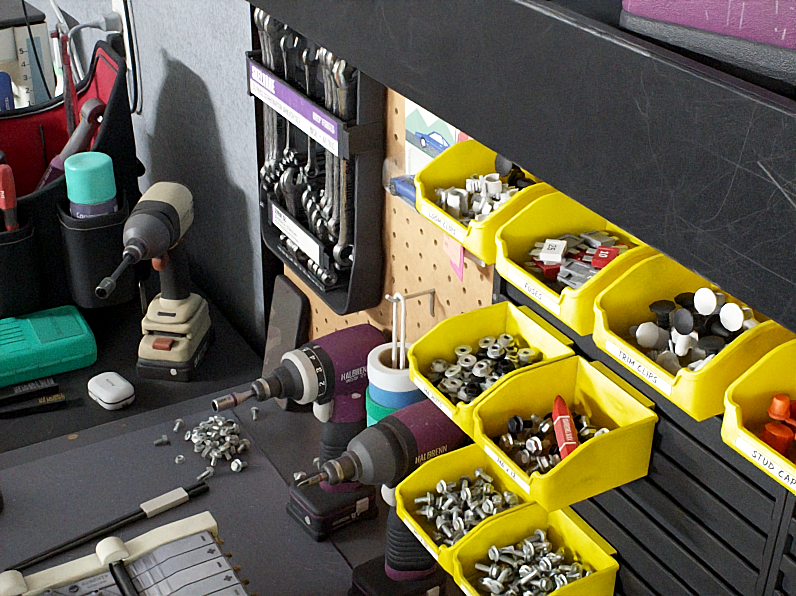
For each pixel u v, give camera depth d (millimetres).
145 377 1545
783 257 418
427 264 1075
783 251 418
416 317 1121
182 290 1540
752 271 434
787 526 718
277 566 1176
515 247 764
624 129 479
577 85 500
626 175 485
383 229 1139
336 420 1176
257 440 1365
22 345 1523
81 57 2231
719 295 672
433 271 1068
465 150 841
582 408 878
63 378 1545
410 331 1139
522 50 530
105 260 1560
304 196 1171
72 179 1511
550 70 514
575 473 783
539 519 956
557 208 768
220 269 1787
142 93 1931
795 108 403
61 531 1217
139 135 2007
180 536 1054
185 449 1344
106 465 1316
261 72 1189
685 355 684
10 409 1460
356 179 1090
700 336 669
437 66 599
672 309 679
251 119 1523
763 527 748
